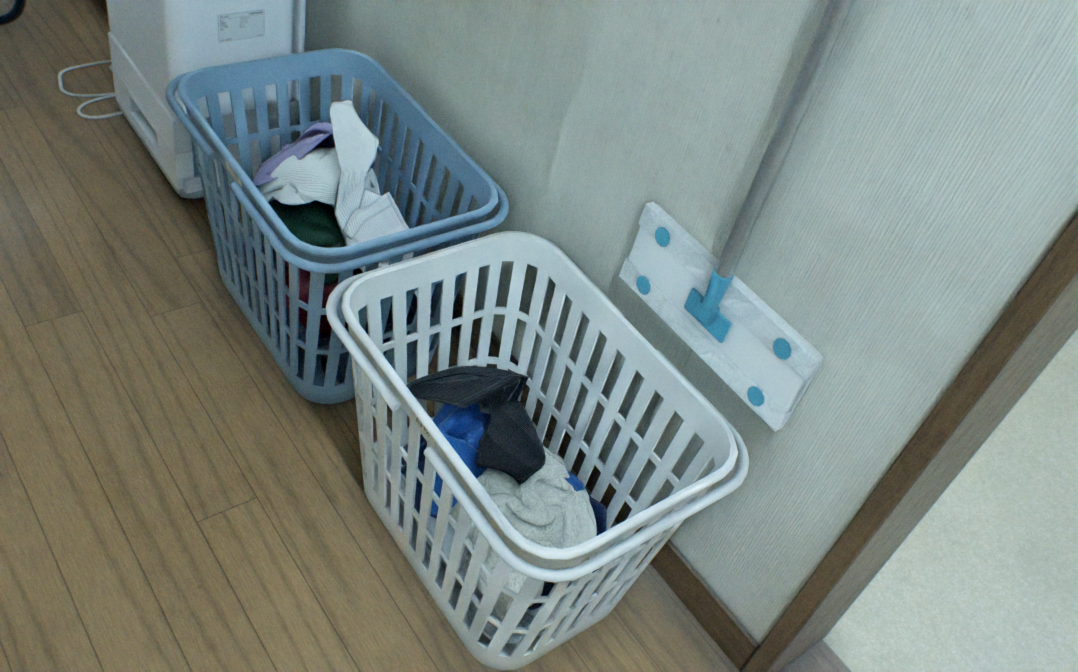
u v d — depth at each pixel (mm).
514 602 943
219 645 1047
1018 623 1284
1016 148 701
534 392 1243
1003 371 763
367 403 1063
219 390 1292
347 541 1169
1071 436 1575
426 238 1129
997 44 689
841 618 1233
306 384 1278
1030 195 703
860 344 868
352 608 1109
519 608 952
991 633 1264
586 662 1119
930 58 733
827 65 808
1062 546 1398
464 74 1249
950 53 719
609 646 1140
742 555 1091
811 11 804
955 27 710
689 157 969
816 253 877
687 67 935
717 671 1145
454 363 1413
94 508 1133
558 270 1147
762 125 882
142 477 1175
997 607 1296
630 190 1056
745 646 1125
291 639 1068
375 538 1180
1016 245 723
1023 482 1476
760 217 918
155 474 1182
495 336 1384
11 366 1252
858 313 859
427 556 1172
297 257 1061
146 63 1456
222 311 1394
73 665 1002
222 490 1185
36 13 1841
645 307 1096
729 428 1009
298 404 1302
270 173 1305
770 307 942
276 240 1073
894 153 782
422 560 1116
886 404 865
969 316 772
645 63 979
